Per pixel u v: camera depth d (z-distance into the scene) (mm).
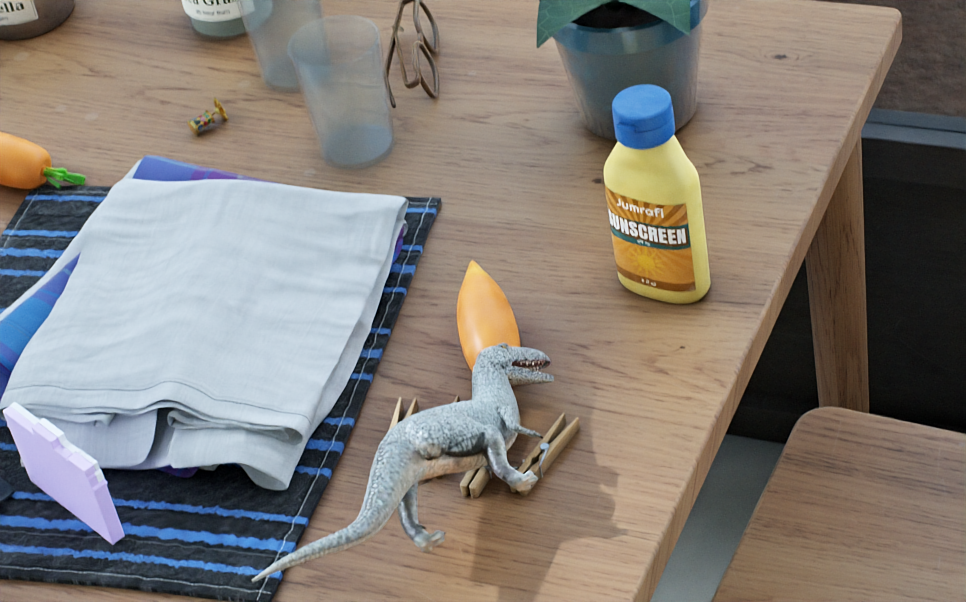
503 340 1527
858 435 1833
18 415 1485
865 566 1722
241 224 1652
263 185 1675
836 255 1922
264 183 1679
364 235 1636
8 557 1481
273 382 1528
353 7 1953
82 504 1474
